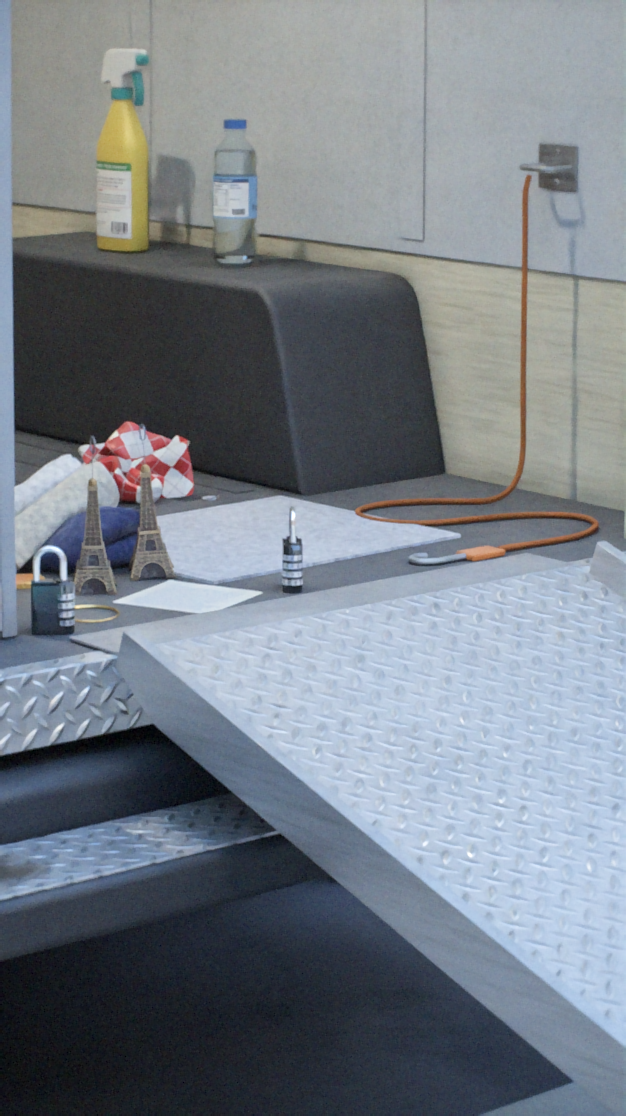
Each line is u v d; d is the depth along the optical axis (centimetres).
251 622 328.1
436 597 342.3
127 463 399.4
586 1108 344.1
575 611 346.7
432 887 278.9
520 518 387.8
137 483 395.9
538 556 362.5
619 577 353.1
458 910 276.5
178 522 382.1
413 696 320.0
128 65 438.6
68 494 357.8
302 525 380.7
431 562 359.5
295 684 316.8
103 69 443.4
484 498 396.8
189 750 304.7
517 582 350.3
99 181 445.2
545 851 297.0
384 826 294.7
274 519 384.4
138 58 437.3
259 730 306.4
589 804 307.3
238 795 299.4
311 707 313.1
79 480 359.8
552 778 310.5
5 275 314.5
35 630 323.8
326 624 330.5
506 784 307.3
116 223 443.3
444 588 345.1
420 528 379.3
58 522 355.5
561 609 346.4
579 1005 266.1
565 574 355.0
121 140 440.6
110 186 443.1
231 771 299.8
